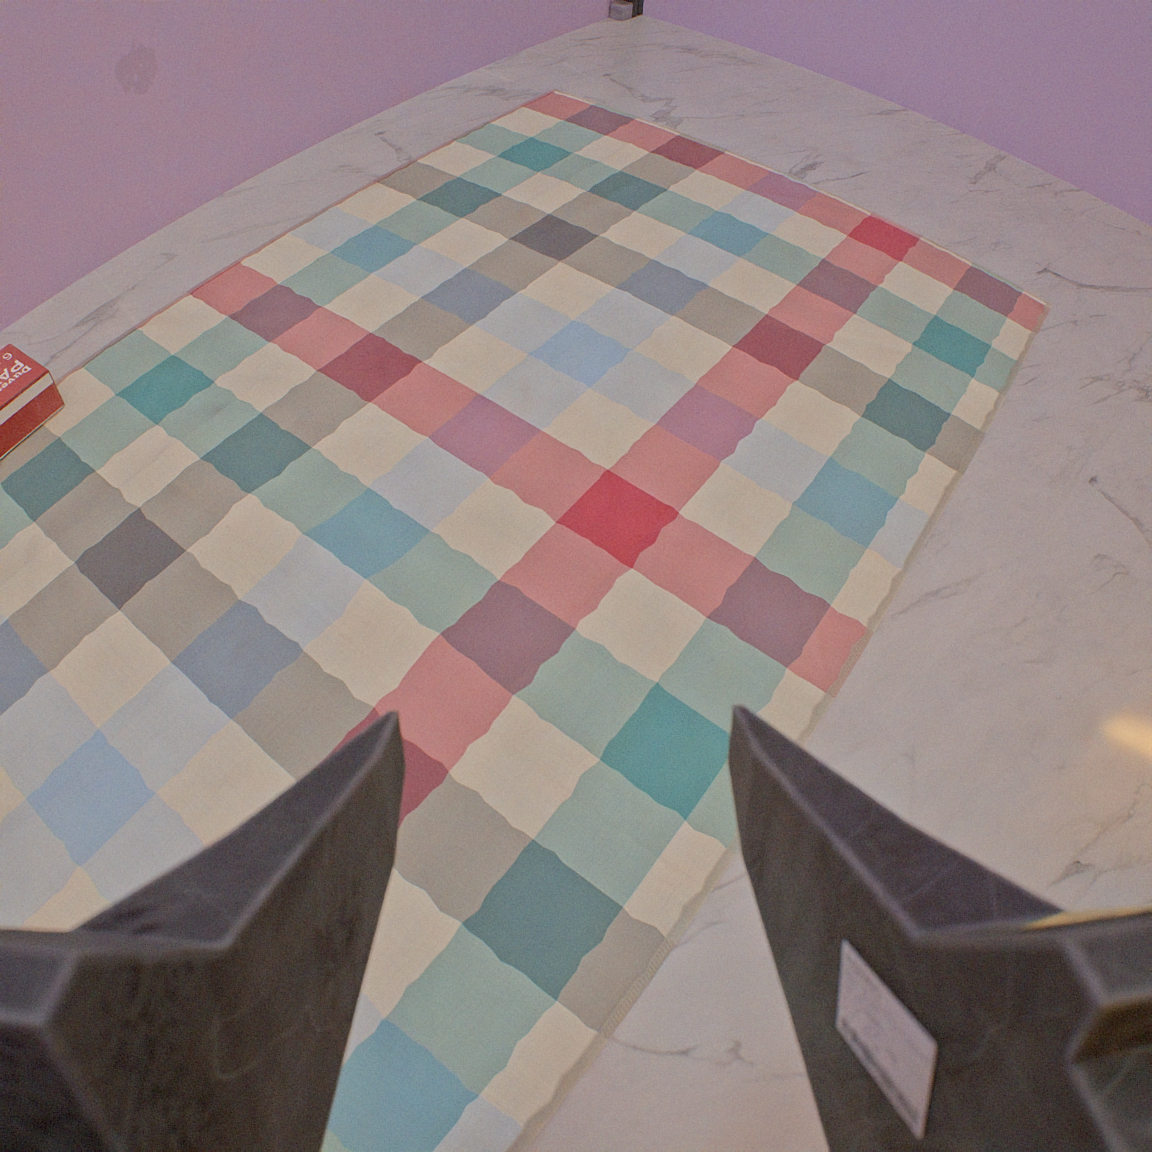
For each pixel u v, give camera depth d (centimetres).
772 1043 27.6
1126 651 38.1
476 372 46.7
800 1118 26.0
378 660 35.9
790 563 40.1
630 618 37.8
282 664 35.6
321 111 61.1
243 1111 6.9
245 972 7.2
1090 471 45.4
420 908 30.0
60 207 47.4
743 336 49.9
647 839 32.0
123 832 30.6
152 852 30.3
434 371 46.6
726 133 66.5
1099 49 59.0
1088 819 32.8
